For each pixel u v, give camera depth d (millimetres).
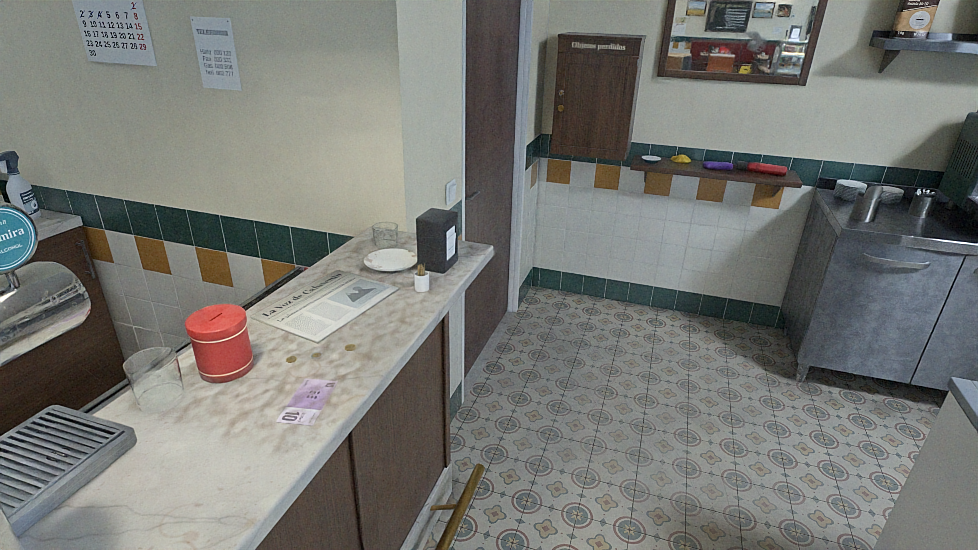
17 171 2130
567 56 2924
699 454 2467
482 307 3002
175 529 784
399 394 1617
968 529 1352
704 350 3210
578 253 3662
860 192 2829
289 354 1170
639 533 2091
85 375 2396
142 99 1923
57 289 655
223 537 774
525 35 2836
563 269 3744
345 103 1687
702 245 3386
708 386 2908
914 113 2784
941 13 2594
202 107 1858
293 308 1327
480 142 2538
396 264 1562
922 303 2548
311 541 1270
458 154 2147
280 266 2039
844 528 2135
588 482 2306
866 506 2233
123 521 793
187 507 818
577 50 2897
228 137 1876
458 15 1934
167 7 1743
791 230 3191
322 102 1710
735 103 3015
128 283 2347
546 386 2872
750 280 3382
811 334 2767
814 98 2891
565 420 2643
